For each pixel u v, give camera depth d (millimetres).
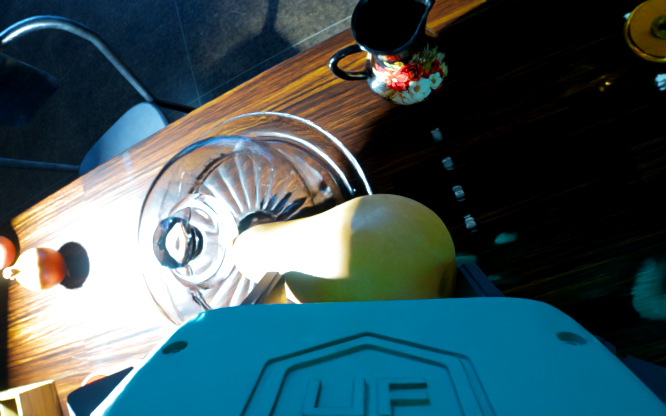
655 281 387
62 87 2053
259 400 58
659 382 85
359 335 79
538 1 437
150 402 60
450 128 467
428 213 150
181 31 1775
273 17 1608
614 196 404
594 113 414
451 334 76
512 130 443
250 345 77
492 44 453
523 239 434
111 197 647
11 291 738
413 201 154
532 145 435
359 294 135
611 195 405
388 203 147
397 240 135
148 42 1843
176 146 603
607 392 55
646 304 388
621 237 400
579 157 417
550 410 52
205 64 1714
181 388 63
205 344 79
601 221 407
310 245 153
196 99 1720
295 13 1574
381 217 141
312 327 83
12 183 2172
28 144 2135
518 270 434
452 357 67
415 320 83
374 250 134
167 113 1774
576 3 423
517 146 440
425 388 60
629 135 401
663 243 386
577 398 54
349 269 136
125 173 638
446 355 70
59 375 679
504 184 443
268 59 1605
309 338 78
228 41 1679
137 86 949
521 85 441
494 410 53
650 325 386
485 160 452
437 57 406
